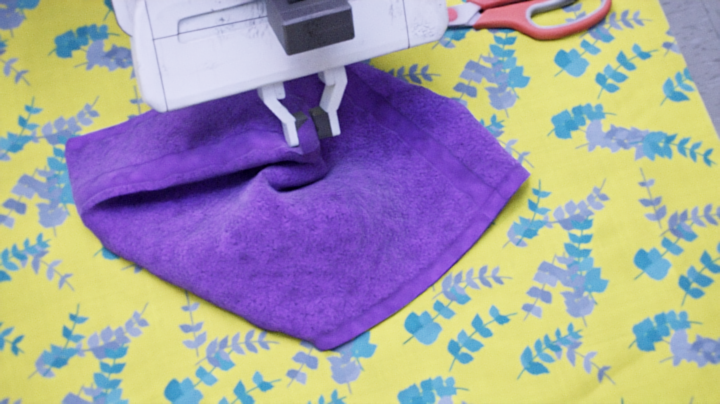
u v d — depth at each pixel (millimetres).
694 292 932
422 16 886
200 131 925
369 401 900
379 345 916
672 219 954
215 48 854
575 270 938
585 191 962
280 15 788
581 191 962
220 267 901
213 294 906
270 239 894
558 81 998
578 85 997
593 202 959
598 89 996
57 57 1005
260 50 863
